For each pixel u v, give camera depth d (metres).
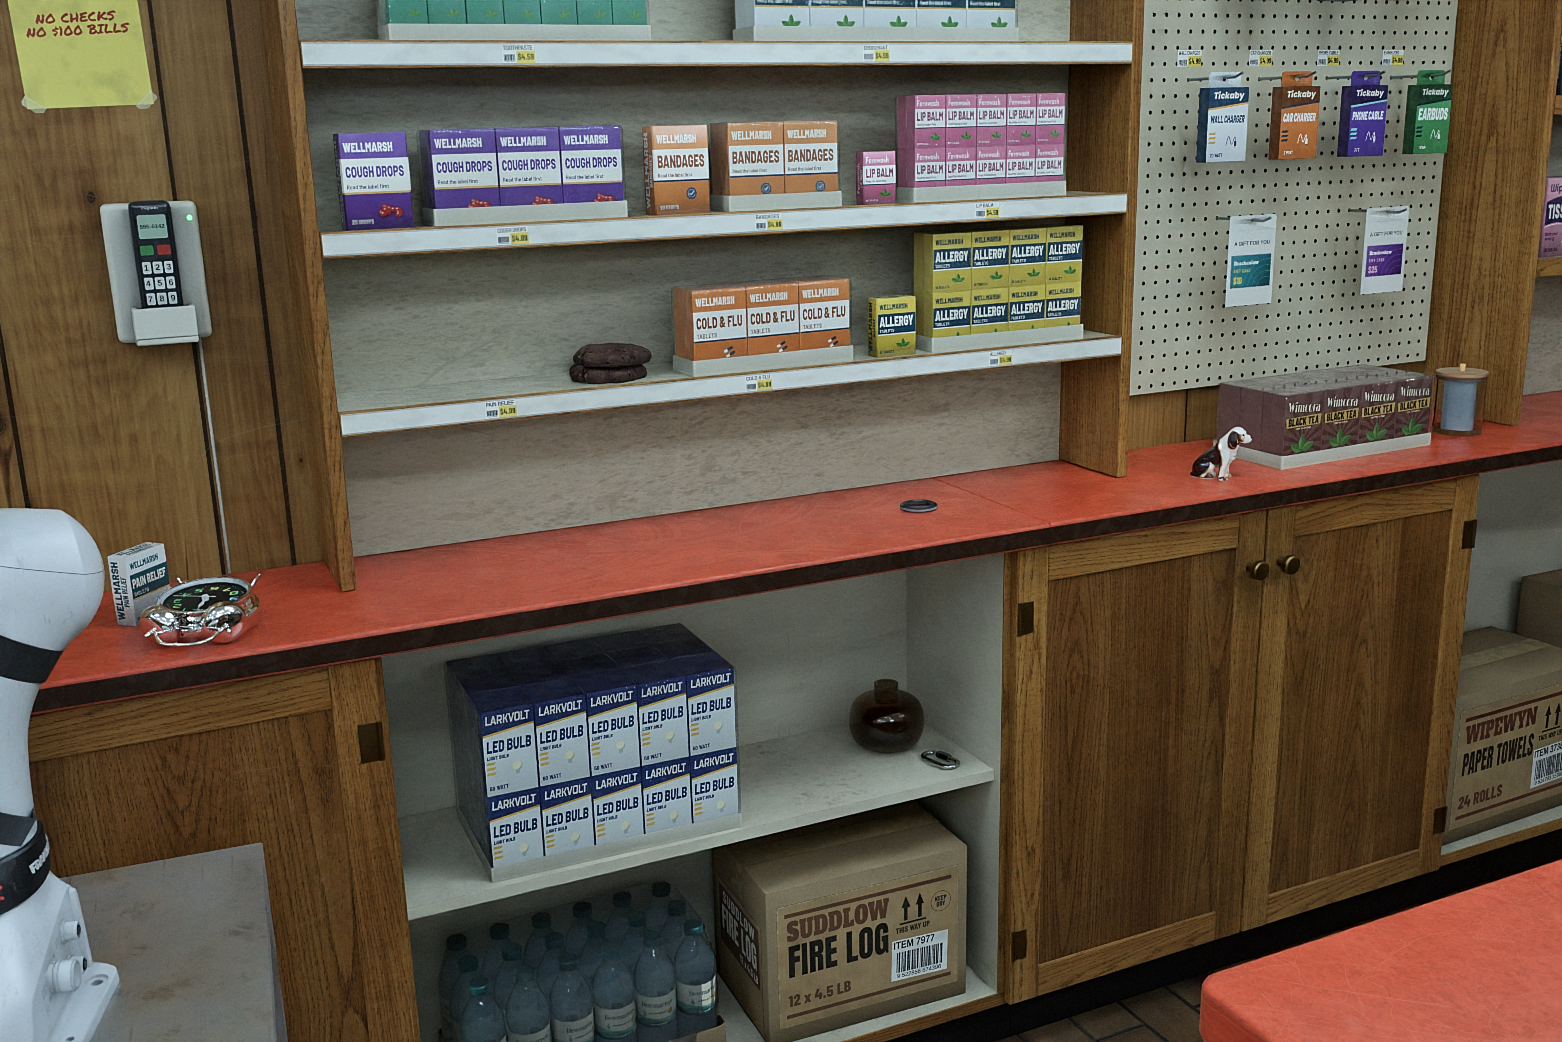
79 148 1.772
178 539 1.923
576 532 2.117
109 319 1.828
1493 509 2.994
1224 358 2.586
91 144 1.776
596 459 2.136
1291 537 2.340
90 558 1.083
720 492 2.234
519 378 2.042
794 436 2.267
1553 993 0.918
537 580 1.893
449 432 2.034
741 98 2.105
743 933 2.244
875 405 2.316
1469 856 2.750
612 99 2.026
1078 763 2.263
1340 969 0.950
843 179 2.203
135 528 1.897
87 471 1.857
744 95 2.106
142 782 1.665
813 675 2.381
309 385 1.873
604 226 1.897
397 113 1.909
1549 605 2.990
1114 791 2.308
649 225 1.923
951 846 2.256
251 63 1.831
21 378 1.801
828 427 2.289
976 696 2.260
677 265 2.121
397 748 2.107
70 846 1.647
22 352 1.795
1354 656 2.472
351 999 1.835
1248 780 2.424
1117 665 2.251
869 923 2.217
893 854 2.236
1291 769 2.469
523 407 1.906
